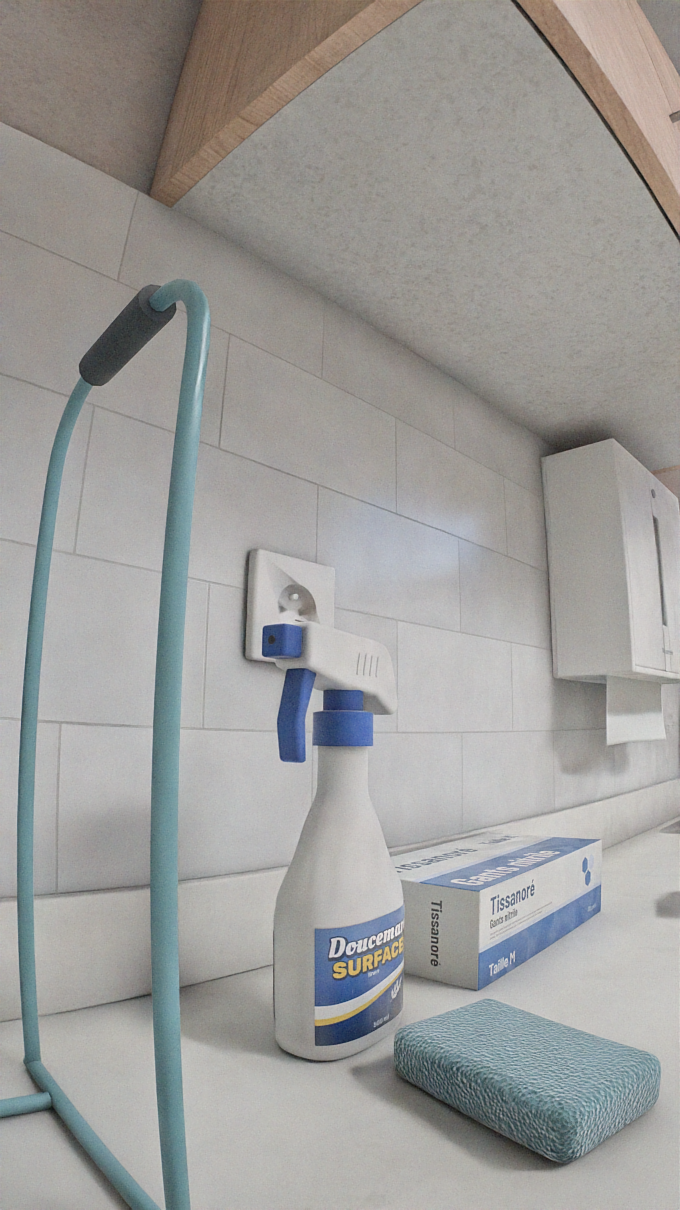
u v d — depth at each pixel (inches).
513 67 13.16
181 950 14.79
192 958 14.97
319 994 11.30
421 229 19.29
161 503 16.81
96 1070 9.99
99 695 14.78
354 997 11.56
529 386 29.01
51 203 15.05
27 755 10.70
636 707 34.61
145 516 16.40
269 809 17.96
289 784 18.63
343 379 22.97
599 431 33.21
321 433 21.73
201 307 7.96
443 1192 7.03
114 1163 6.91
